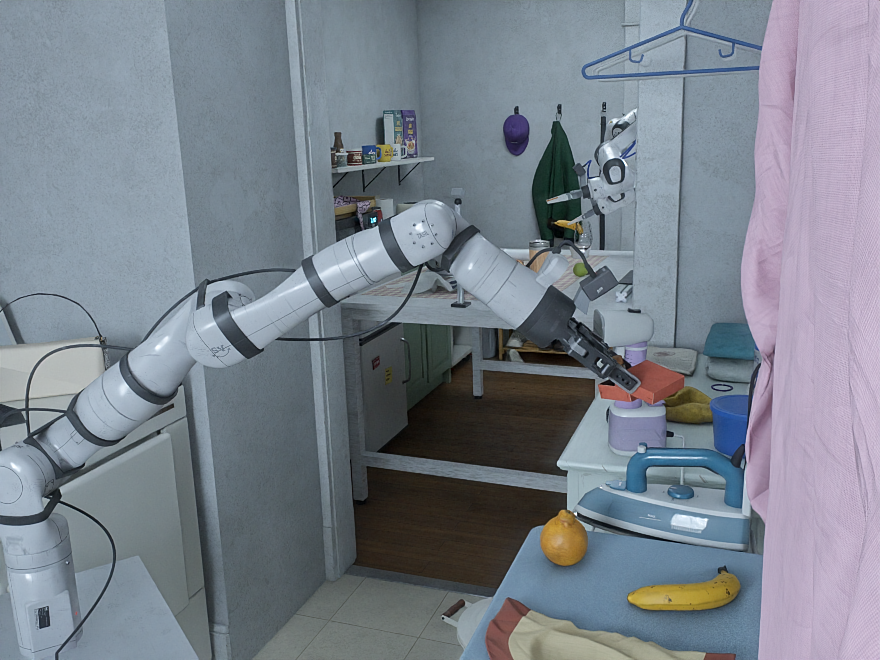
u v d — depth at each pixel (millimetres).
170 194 2107
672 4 2115
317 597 2806
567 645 1017
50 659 1300
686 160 2208
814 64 168
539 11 5244
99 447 1270
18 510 1248
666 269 2268
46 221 2266
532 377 5149
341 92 4588
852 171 148
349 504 2961
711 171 2192
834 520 158
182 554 2161
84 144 2164
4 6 2152
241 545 2406
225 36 2218
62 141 2186
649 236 2263
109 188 2168
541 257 3431
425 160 5211
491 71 5433
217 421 2265
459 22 5434
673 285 2271
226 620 2367
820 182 165
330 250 1086
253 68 2345
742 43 1761
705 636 1053
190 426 2255
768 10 2064
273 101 2448
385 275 1085
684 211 2238
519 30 5313
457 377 5205
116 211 2177
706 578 1185
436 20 5484
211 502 2289
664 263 2266
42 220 2270
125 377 1170
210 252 2199
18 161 2252
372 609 2723
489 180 5602
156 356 1182
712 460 1295
